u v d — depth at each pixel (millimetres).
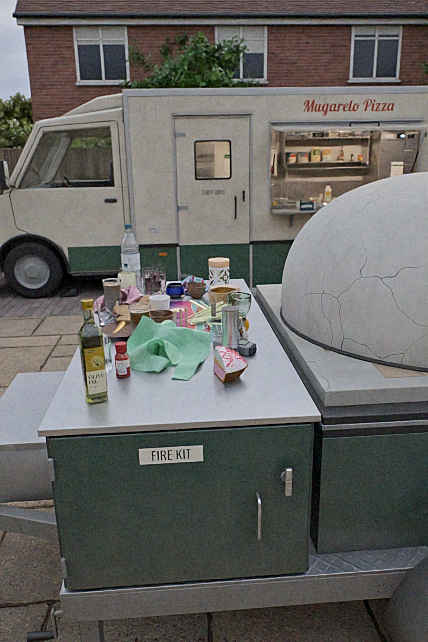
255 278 6496
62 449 1318
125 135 5896
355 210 1826
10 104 14931
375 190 1887
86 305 1363
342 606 2011
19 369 4329
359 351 1703
